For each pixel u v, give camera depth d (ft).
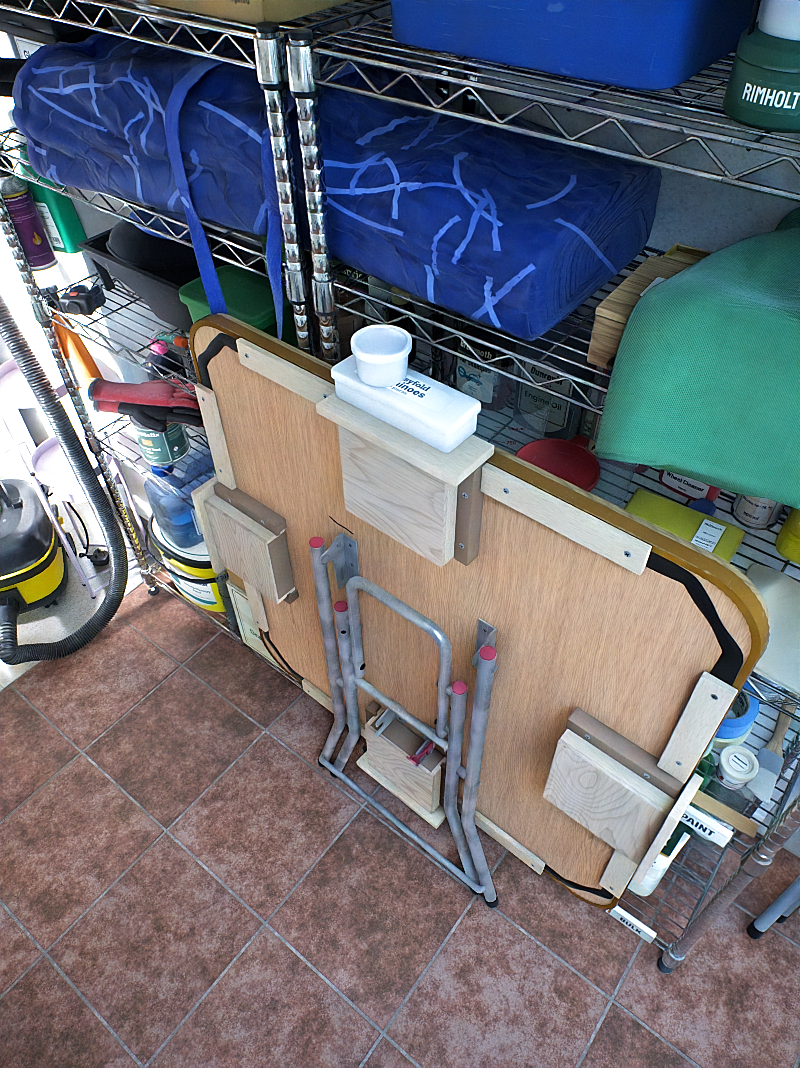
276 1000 4.973
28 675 6.749
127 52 3.615
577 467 3.363
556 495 2.787
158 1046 4.807
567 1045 4.777
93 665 6.813
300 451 3.831
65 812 5.874
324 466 3.760
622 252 3.037
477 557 3.345
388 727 4.929
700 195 3.263
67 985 5.053
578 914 5.308
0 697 6.597
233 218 3.347
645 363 2.375
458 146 2.908
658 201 3.390
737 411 2.313
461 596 3.613
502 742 4.189
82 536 7.930
